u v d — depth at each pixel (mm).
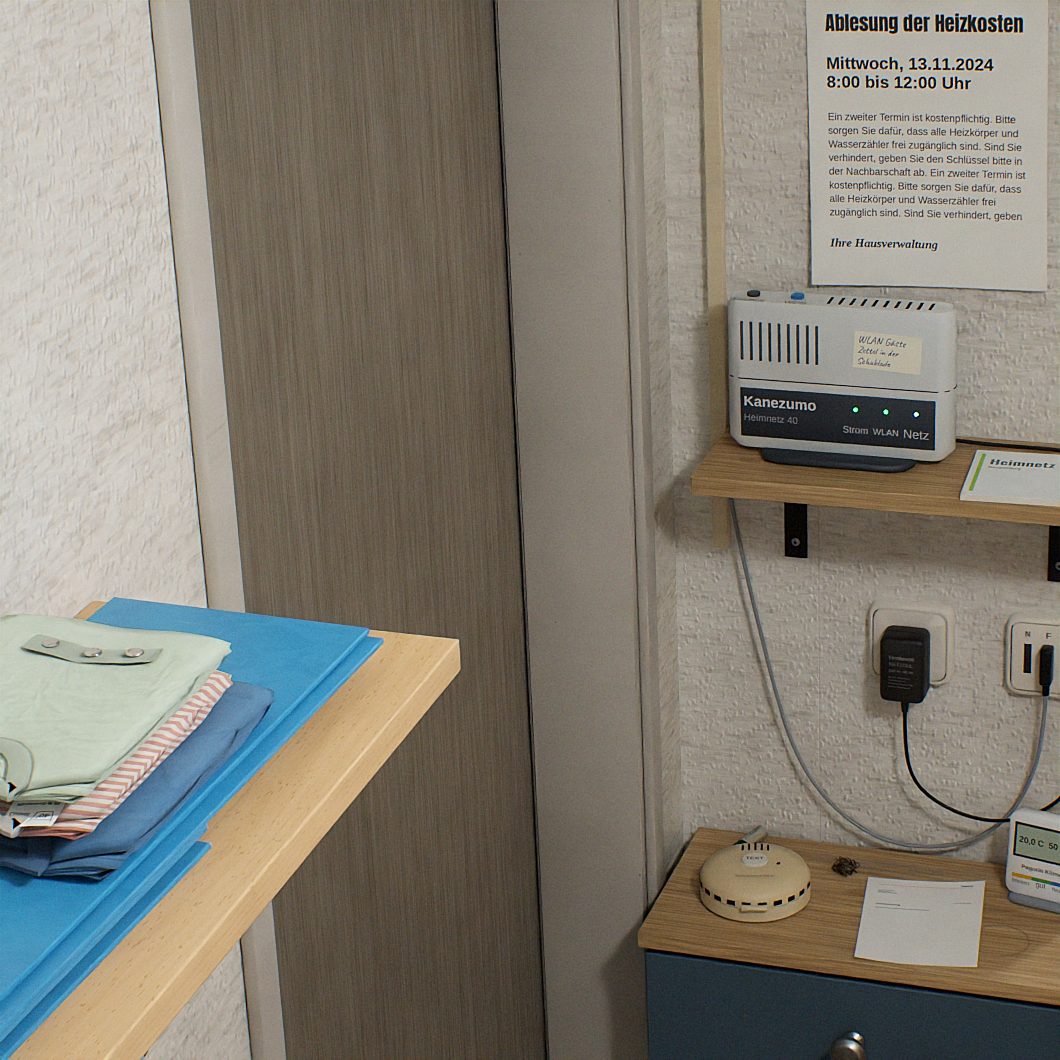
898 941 2622
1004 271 2527
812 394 2539
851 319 2501
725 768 2823
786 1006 2643
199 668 1362
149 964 1243
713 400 2660
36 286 1515
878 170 2531
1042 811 2665
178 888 1302
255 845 1336
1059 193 2490
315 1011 2353
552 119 2466
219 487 1728
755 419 2567
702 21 2523
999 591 2654
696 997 2672
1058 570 2622
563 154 2475
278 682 1446
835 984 2617
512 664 2661
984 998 2575
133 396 1633
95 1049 1183
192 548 1725
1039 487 2468
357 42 2220
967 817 2715
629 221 2494
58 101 1519
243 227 2086
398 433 2372
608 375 2543
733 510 2687
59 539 1564
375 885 2434
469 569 2542
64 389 1554
